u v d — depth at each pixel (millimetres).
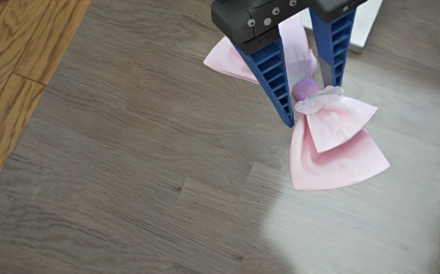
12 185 1144
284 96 846
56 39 2043
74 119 1174
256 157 1158
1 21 2057
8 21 2057
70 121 1173
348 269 1110
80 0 2075
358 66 1200
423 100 1184
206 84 1191
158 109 1179
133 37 1213
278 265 1112
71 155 1158
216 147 1162
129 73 1196
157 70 1197
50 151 1160
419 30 1218
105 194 1141
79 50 1207
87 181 1146
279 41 792
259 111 1179
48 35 2046
